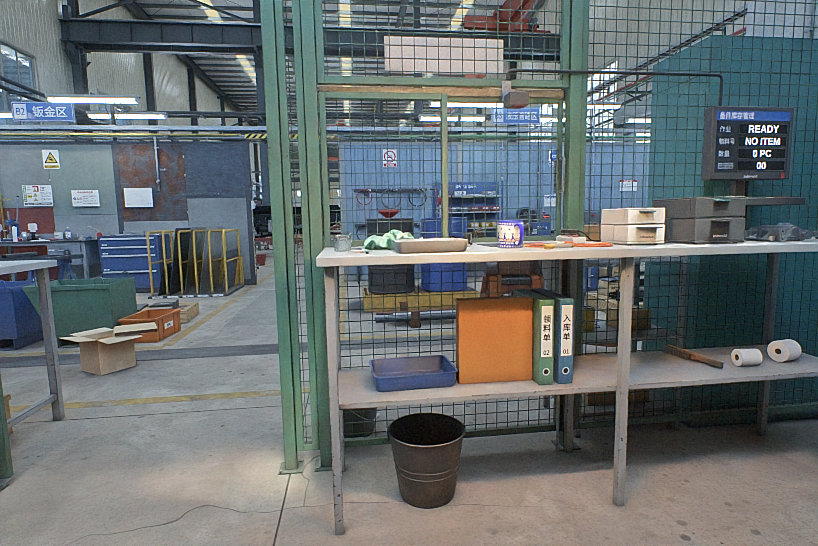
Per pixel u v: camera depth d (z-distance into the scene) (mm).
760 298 2318
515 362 1764
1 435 1922
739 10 12216
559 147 2066
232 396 2906
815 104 2234
